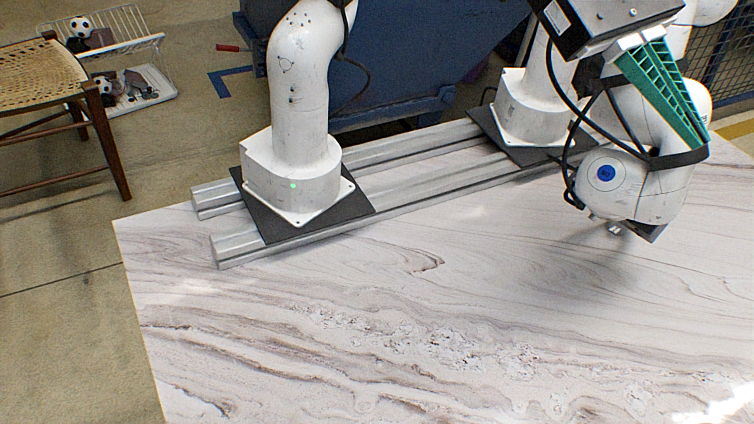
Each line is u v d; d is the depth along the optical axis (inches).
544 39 36.64
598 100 26.68
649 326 32.77
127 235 34.79
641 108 25.33
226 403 27.82
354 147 39.66
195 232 35.34
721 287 35.20
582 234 37.56
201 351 29.68
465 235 36.76
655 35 20.27
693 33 129.91
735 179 42.69
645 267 35.91
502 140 41.00
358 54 70.47
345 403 28.24
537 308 33.11
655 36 20.25
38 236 75.47
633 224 30.62
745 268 36.45
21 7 117.03
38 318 66.90
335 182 34.17
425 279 34.02
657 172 25.89
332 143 34.69
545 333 31.94
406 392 28.88
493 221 37.82
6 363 62.72
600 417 28.66
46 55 73.89
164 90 99.81
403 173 40.55
